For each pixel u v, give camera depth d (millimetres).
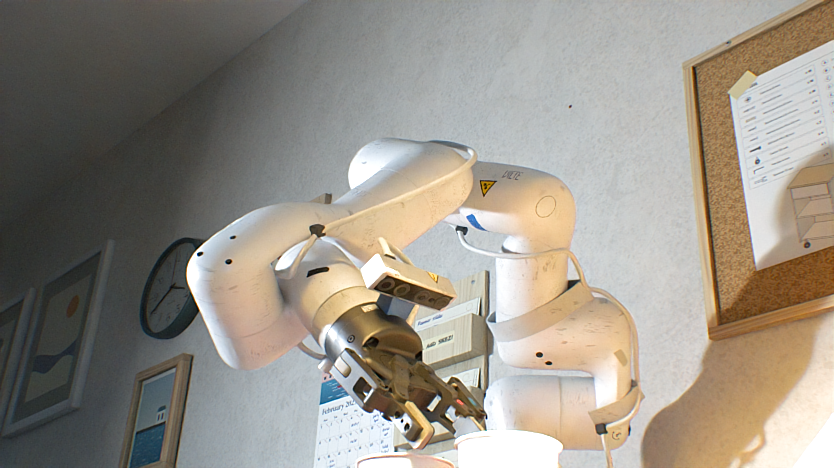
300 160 2368
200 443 2246
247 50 2808
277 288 981
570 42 1793
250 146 2588
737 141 1433
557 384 1284
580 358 1245
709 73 1518
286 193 2362
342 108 2308
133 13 2714
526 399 1271
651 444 1372
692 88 1523
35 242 3545
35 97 3085
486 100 1915
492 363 1651
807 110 1367
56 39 2829
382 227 1044
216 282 933
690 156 1479
